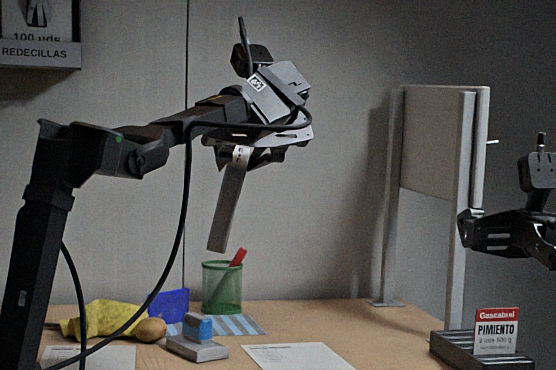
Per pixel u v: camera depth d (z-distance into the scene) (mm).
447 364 1660
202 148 2018
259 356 1655
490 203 2221
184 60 1975
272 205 2081
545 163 1253
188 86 1987
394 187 2057
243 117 1125
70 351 1637
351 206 2130
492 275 2255
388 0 2069
